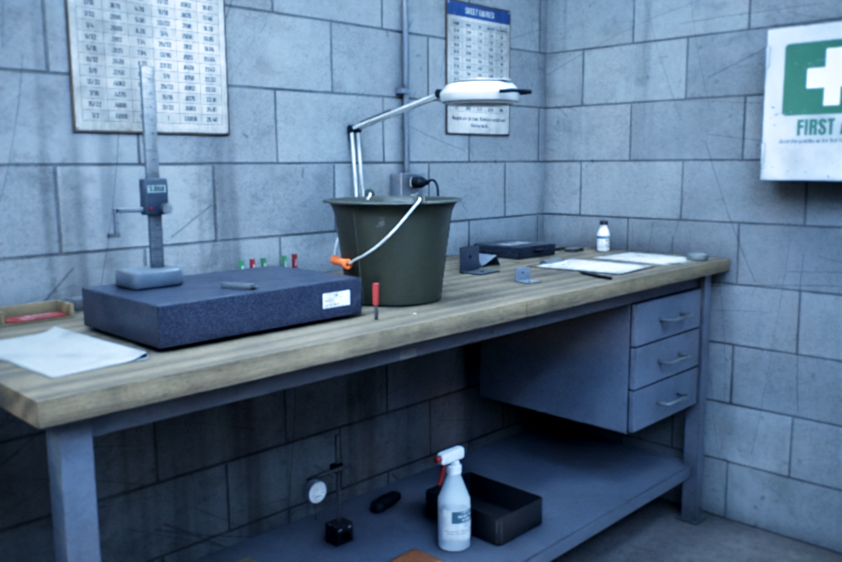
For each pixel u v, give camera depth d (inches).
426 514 92.21
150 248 62.04
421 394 108.87
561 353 99.91
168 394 48.90
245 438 89.16
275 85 87.54
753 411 104.94
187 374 49.69
